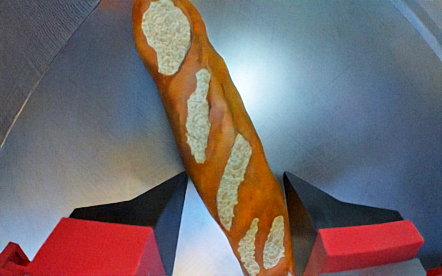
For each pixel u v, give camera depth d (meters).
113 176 0.146
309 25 0.126
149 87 0.137
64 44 0.134
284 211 0.122
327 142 0.135
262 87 0.133
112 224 0.078
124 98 0.138
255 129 0.124
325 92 0.131
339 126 0.133
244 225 0.116
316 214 0.083
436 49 0.135
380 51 0.125
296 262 0.096
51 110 0.142
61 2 0.130
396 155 0.133
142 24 0.109
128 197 0.147
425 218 0.138
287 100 0.133
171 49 0.113
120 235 0.073
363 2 0.121
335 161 0.136
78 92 0.140
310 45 0.128
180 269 0.153
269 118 0.135
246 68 0.132
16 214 0.158
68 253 0.065
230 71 0.133
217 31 0.130
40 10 0.132
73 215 0.084
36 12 0.132
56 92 0.140
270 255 0.120
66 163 0.147
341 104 0.131
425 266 0.144
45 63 0.137
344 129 0.133
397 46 0.123
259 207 0.115
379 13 0.121
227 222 0.119
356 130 0.133
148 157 0.143
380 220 0.075
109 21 0.132
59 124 0.143
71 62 0.137
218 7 0.128
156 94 0.137
